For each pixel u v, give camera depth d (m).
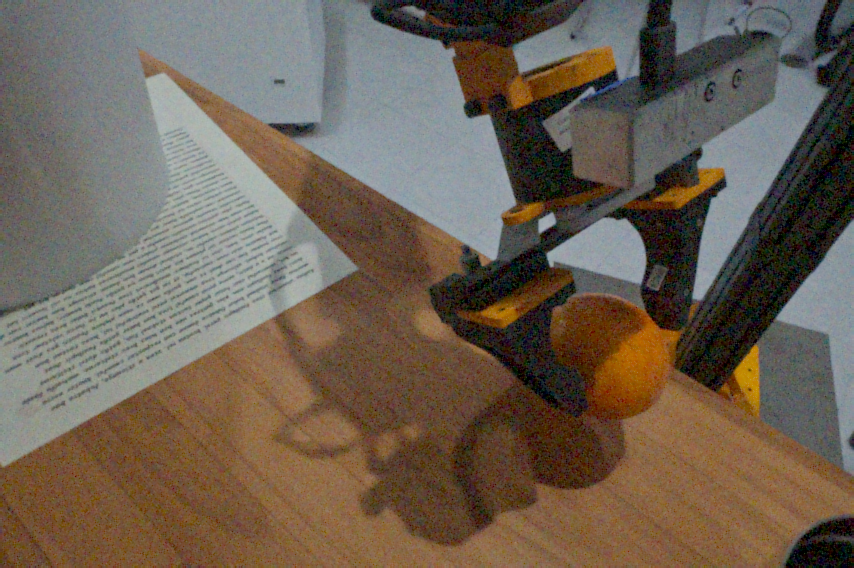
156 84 0.576
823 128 0.512
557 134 0.235
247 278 0.417
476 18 0.215
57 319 0.389
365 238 0.447
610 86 0.231
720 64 0.200
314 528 0.307
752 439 0.348
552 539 0.307
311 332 0.388
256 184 0.483
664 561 0.302
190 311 0.396
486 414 0.353
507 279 0.241
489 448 0.339
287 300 0.405
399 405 0.355
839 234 0.558
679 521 0.315
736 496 0.325
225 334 0.385
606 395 0.284
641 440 0.345
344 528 0.307
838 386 1.433
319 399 0.356
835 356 1.491
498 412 0.354
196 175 0.488
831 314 1.581
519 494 0.322
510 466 0.332
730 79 0.203
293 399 0.356
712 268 1.678
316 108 1.926
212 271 0.420
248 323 0.391
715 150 2.047
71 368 0.365
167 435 0.338
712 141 2.081
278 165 0.500
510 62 0.224
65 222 0.372
